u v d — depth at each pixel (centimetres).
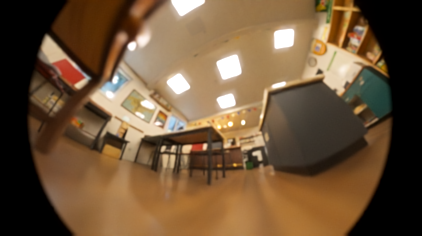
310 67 133.3
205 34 138.1
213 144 182.8
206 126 105.8
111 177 23.9
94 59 18.9
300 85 59.3
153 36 126.0
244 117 420.1
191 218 15.3
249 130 520.6
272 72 203.0
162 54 168.9
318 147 28.6
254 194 32.0
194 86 265.1
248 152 275.3
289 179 37.1
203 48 153.6
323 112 35.2
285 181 36.6
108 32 13.2
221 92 286.2
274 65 183.0
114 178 24.9
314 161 26.4
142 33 18.0
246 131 527.0
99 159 40.2
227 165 264.1
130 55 148.8
